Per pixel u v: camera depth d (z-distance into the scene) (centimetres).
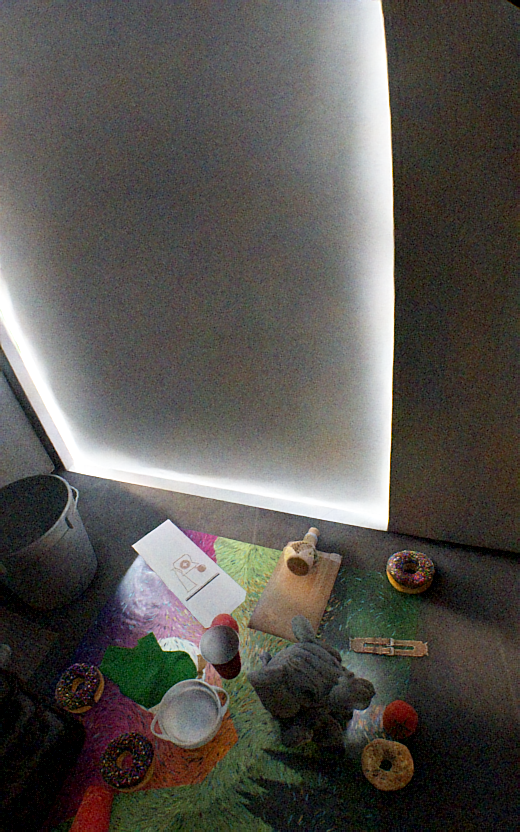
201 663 87.9
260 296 90.4
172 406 121.9
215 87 69.1
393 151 59.9
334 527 112.3
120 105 76.8
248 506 124.2
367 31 56.1
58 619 104.0
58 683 85.8
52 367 133.2
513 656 77.1
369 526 110.4
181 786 70.1
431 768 65.2
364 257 77.3
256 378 103.9
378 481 108.2
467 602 88.5
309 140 69.0
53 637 99.9
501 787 59.6
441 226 63.4
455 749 66.7
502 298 65.8
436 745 68.0
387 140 64.5
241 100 68.9
